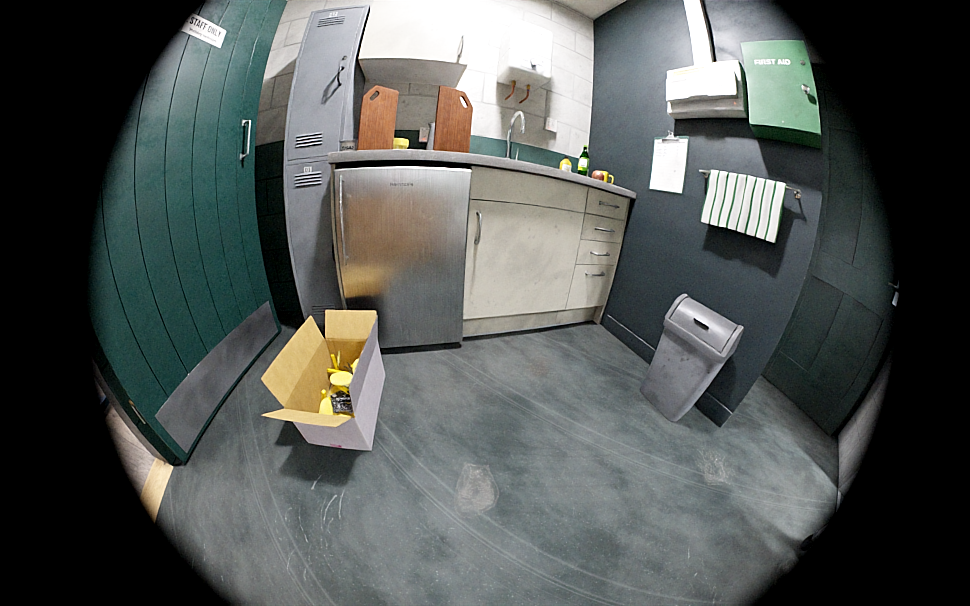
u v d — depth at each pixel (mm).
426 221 866
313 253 930
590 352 1216
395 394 835
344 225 760
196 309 417
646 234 1116
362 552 290
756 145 423
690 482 458
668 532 325
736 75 325
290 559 183
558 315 1442
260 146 771
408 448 629
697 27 349
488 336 1297
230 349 597
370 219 788
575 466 606
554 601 219
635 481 522
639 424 747
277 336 988
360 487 464
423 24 615
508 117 1217
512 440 705
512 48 829
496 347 1208
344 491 435
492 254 1058
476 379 977
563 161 1362
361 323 838
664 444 637
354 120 866
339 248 787
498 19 864
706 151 667
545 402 878
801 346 608
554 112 1275
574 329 1440
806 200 280
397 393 842
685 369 691
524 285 1184
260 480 338
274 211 973
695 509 359
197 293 424
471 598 233
